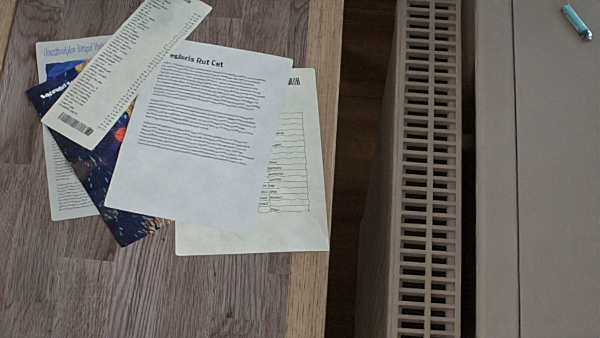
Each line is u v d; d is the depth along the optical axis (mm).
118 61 1313
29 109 1283
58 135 1267
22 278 1190
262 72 1311
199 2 1354
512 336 1037
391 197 1272
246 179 1246
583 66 1172
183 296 1186
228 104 1290
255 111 1286
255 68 1313
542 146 1128
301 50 1327
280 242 1215
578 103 1152
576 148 1128
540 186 1107
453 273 1227
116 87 1297
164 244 1212
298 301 1188
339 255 2040
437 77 1339
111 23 1339
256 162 1257
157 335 1165
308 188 1246
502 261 1070
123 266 1199
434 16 1374
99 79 1301
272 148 1267
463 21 1605
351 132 2154
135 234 1216
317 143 1272
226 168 1250
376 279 1434
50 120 1275
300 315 1181
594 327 1042
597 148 1128
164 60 1313
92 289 1187
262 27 1340
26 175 1245
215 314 1177
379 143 1565
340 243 2050
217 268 1201
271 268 1202
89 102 1287
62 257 1202
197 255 1207
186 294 1187
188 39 1330
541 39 1186
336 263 2032
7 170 1247
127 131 1268
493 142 1129
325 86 1308
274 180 1249
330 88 1307
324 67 1319
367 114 2173
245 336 1167
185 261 1204
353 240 2053
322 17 1351
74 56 1315
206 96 1294
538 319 1045
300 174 1253
